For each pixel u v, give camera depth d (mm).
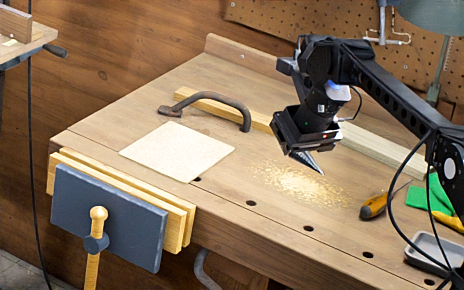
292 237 1990
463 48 2267
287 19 2513
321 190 2137
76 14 2928
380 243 1991
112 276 3182
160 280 3073
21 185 3284
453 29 1772
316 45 1736
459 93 2308
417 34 2323
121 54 2882
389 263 1937
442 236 2024
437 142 1443
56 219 2209
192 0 2687
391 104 1562
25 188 3278
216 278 2159
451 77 2307
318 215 2059
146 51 2828
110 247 2144
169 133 2282
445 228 2048
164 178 2136
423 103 1522
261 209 2064
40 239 3314
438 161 1395
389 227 2039
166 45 2783
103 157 2188
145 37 2815
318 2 2448
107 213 2098
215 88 2484
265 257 2004
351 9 2402
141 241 2088
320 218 2050
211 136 2292
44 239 3304
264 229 2006
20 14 2473
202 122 2342
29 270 3357
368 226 2037
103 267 3192
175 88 2470
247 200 2089
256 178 2160
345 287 1916
